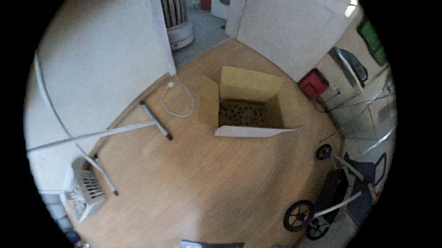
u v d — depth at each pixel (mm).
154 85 722
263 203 535
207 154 634
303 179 590
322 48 455
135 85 590
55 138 163
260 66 925
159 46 526
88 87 305
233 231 457
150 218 448
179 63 861
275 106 613
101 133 311
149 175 558
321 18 279
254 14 669
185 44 864
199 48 948
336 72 516
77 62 183
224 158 632
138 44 410
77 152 360
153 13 324
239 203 536
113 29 243
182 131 670
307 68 701
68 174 245
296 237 370
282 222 464
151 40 453
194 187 561
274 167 624
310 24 395
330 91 685
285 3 402
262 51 950
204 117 449
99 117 463
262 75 506
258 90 594
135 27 323
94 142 500
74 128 301
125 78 490
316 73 632
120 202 450
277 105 591
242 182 586
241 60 927
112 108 529
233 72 509
